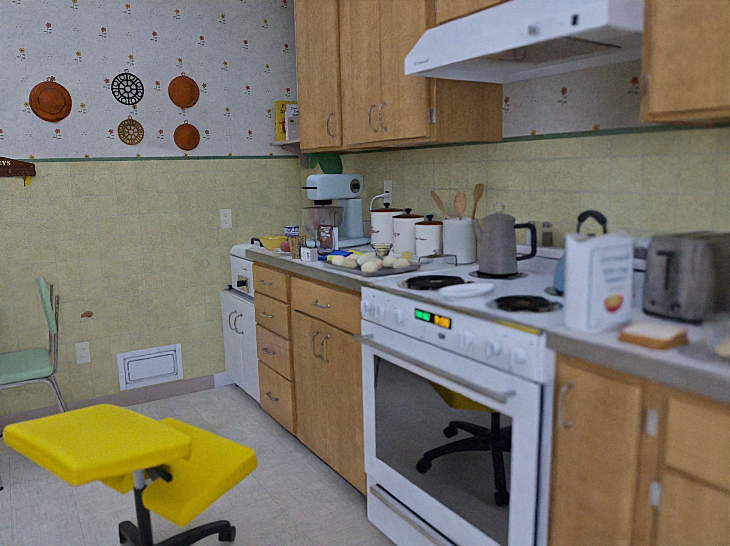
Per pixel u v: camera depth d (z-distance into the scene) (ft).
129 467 4.662
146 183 10.350
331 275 6.830
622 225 5.823
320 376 7.492
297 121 10.430
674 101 4.120
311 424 7.898
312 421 7.859
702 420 3.276
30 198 9.395
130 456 4.674
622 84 5.646
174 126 10.480
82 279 9.988
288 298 8.166
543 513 4.503
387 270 6.512
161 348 10.856
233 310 10.702
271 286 8.564
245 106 11.135
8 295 9.404
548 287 5.635
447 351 5.098
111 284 10.256
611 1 4.106
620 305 4.098
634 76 5.527
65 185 9.650
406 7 6.619
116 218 10.157
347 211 9.326
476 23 5.445
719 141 4.920
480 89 6.800
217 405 10.630
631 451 3.702
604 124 5.871
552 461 4.375
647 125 5.475
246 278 10.222
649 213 5.558
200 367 11.339
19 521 6.997
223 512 7.192
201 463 5.662
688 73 4.008
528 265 6.648
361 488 6.883
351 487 7.731
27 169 9.276
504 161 7.102
